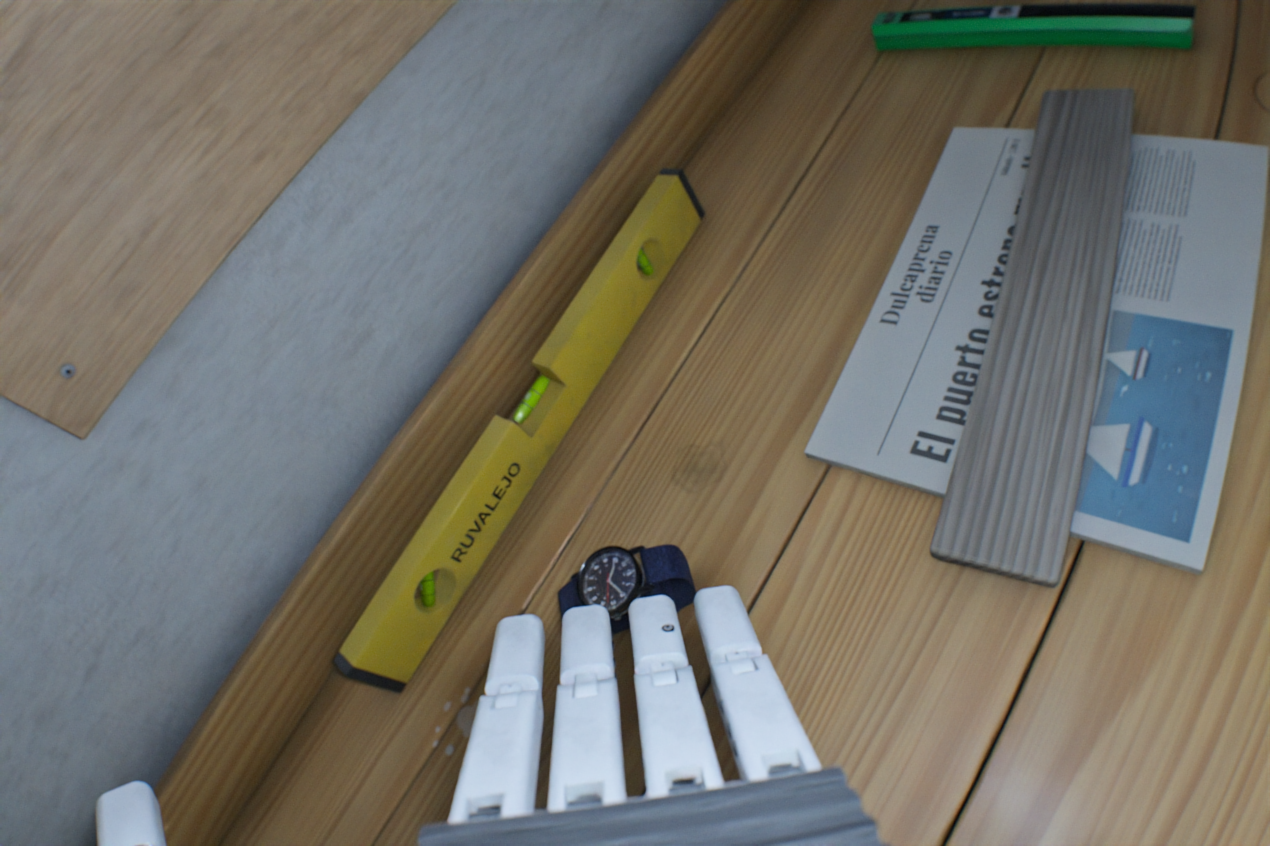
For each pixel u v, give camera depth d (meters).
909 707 0.317
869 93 0.561
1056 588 0.314
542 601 0.447
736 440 0.443
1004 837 0.271
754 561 0.394
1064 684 0.291
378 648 0.435
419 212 0.476
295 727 0.486
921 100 0.528
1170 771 0.253
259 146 0.372
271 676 0.460
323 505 0.487
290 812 0.449
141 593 0.405
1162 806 0.248
